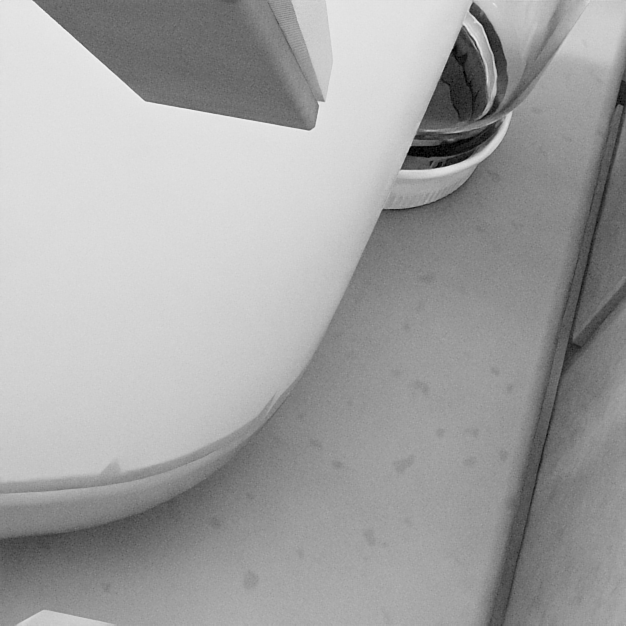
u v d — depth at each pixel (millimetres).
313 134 186
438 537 305
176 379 218
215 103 89
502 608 313
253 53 71
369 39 177
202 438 239
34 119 167
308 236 206
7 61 160
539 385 339
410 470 313
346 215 211
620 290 332
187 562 283
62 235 184
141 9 66
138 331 204
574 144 391
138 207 183
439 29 190
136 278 195
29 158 172
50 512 240
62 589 272
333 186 200
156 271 195
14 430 216
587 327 344
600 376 312
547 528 298
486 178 373
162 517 287
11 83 163
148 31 71
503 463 322
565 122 395
